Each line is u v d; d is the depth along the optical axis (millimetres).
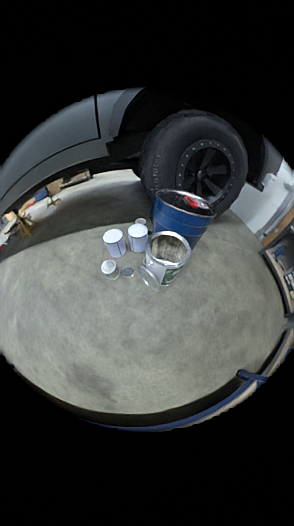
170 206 286
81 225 729
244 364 159
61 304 371
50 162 164
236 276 480
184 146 231
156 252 478
